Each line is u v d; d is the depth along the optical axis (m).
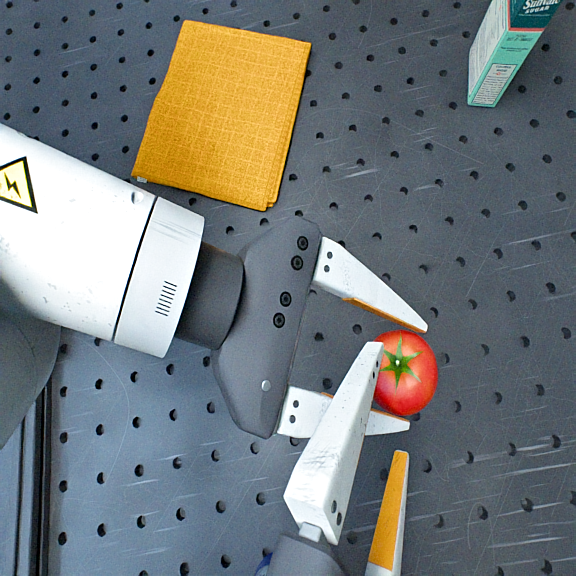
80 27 0.623
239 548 0.420
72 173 0.168
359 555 0.407
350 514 0.417
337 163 0.520
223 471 0.440
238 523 0.426
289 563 0.144
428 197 0.496
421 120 0.524
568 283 0.454
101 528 0.446
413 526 0.409
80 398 0.476
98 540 0.435
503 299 0.457
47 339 0.208
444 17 0.561
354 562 0.406
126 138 0.563
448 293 0.465
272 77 0.548
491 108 0.518
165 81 0.561
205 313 0.194
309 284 0.240
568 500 0.402
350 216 0.500
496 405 0.430
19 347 0.181
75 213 0.160
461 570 0.396
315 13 0.585
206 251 0.201
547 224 0.473
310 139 0.533
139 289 0.170
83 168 0.175
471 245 0.476
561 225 0.471
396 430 0.262
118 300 0.169
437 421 0.432
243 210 0.516
